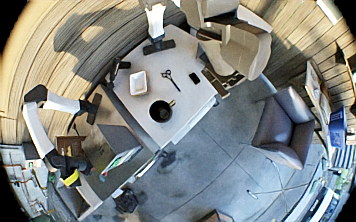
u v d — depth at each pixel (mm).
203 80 525
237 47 104
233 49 109
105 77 549
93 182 445
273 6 454
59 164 154
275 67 1082
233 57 115
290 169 1145
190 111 502
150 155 474
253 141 975
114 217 1092
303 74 687
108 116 509
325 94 408
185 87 521
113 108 515
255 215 1034
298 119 729
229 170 1236
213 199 1168
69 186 155
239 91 1403
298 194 976
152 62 550
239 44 101
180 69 538
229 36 106
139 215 1127
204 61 457
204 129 1336
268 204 1055
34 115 110
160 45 522
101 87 539
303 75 695
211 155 1280
